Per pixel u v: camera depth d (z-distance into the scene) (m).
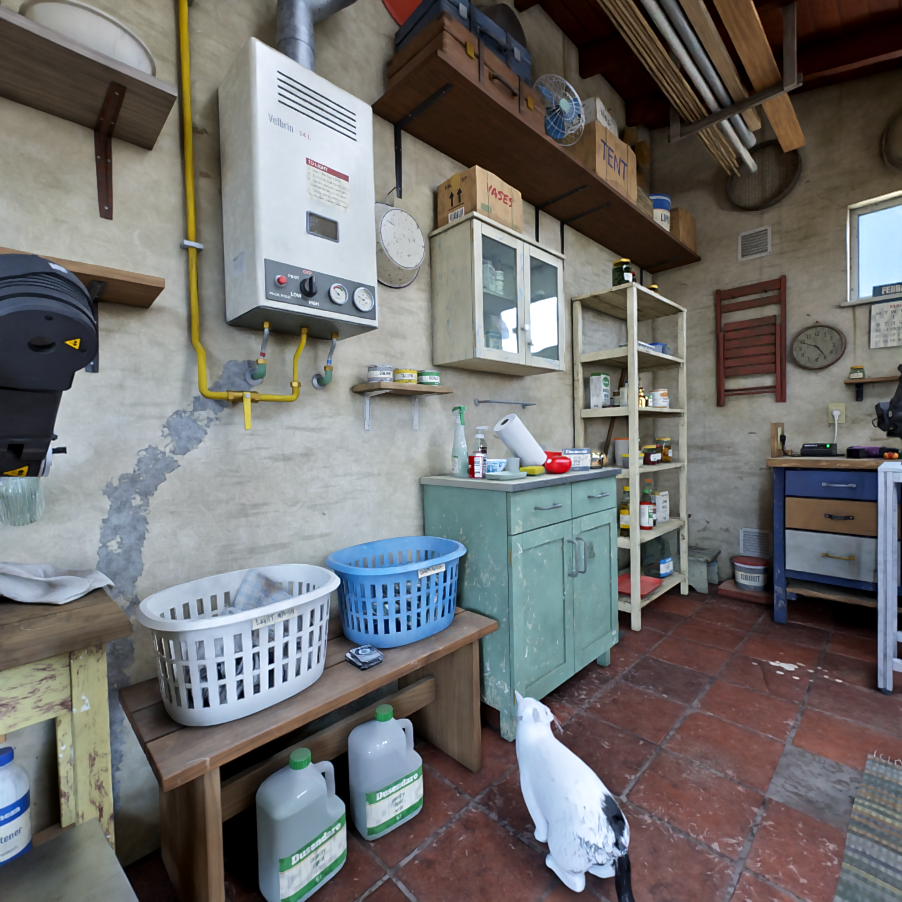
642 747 1.503
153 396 1.164
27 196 0.997
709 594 2.890
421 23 1.569
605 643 1.948
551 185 2.136
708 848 1.137
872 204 2.602
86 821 0.681
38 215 1.010
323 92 1.233
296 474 1.434
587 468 1.895
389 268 1.615
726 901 1.009
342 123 1.274
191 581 1.159
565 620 1.724
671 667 2.007
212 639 0.921
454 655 1.450
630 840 1.162
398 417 1.718
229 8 1.291
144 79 0.938
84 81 0.932
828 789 1.312
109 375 1.100
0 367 0.465
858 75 2.535
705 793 1.307
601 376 2.563
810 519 2.313
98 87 0.948
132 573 1.133
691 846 1.141
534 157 1.917
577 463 1.895
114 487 1.107
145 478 1.152
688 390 3.239
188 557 1.221
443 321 1.788
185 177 1.197
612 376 2.944
